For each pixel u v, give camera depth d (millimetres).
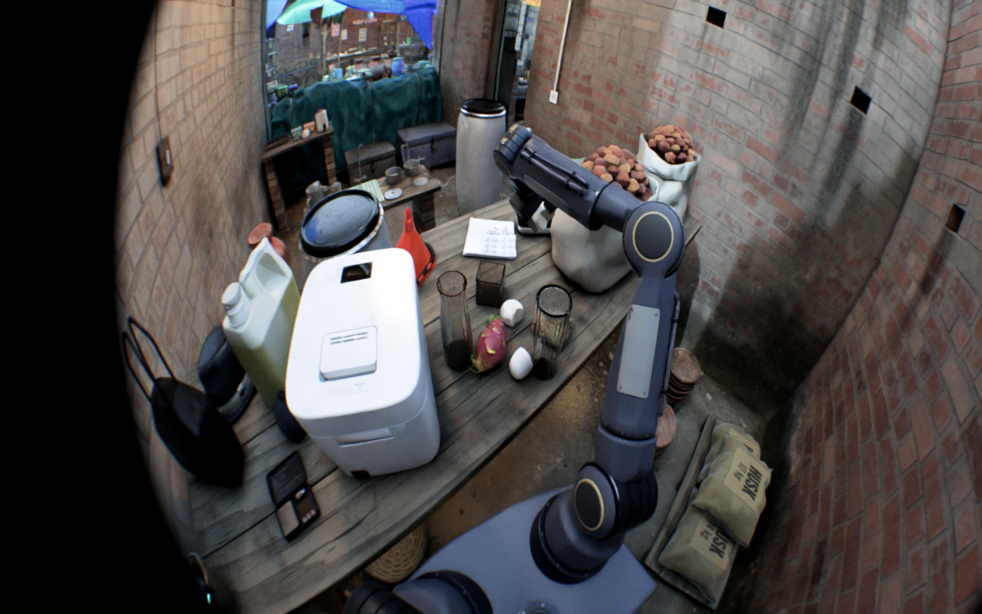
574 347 778
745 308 1814
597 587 379
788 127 1341
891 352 742
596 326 854
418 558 824
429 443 421
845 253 1276
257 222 1183
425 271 788
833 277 1357
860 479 593
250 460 204
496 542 400
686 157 1116
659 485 1440
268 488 202
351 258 458
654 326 378
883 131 946
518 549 403
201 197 341
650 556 1056
